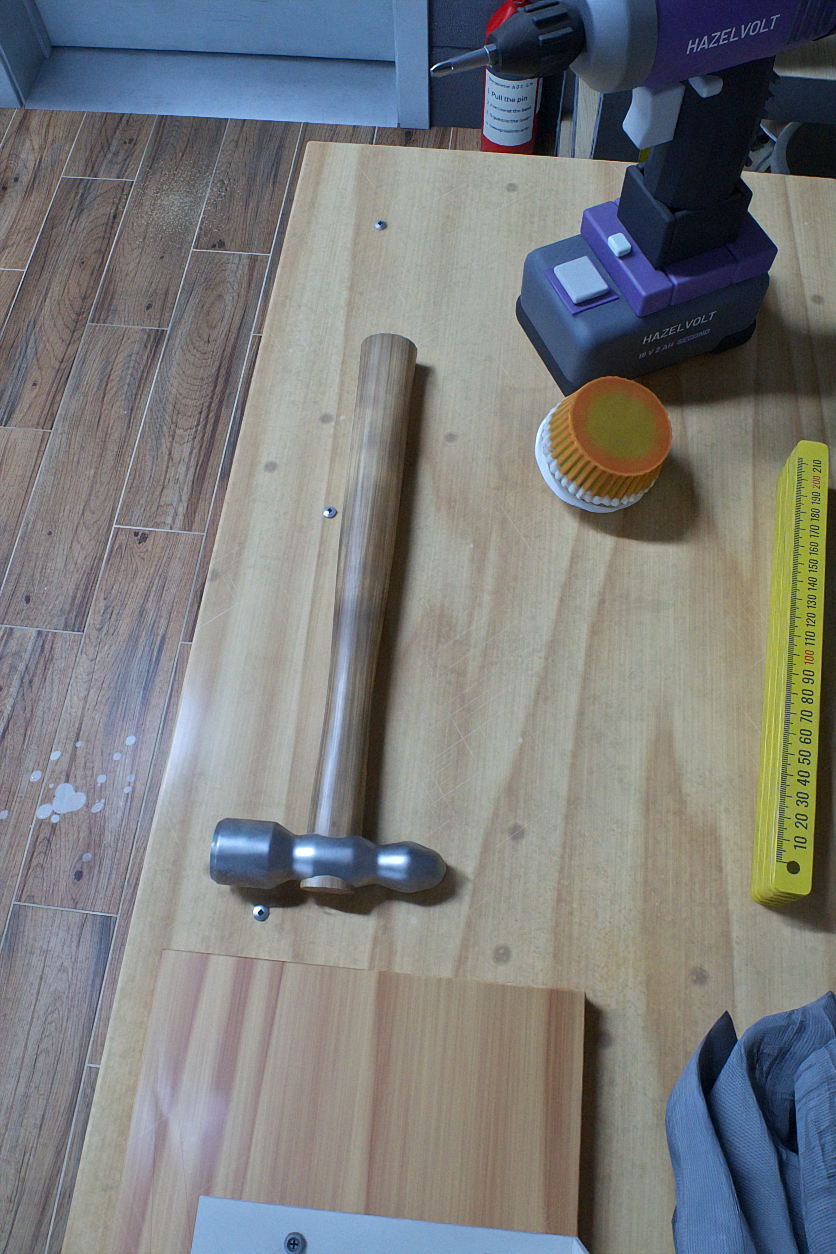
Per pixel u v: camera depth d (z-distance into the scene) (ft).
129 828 4.461
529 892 1.443
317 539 1.692
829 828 1.474
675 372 1.826
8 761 4.600
